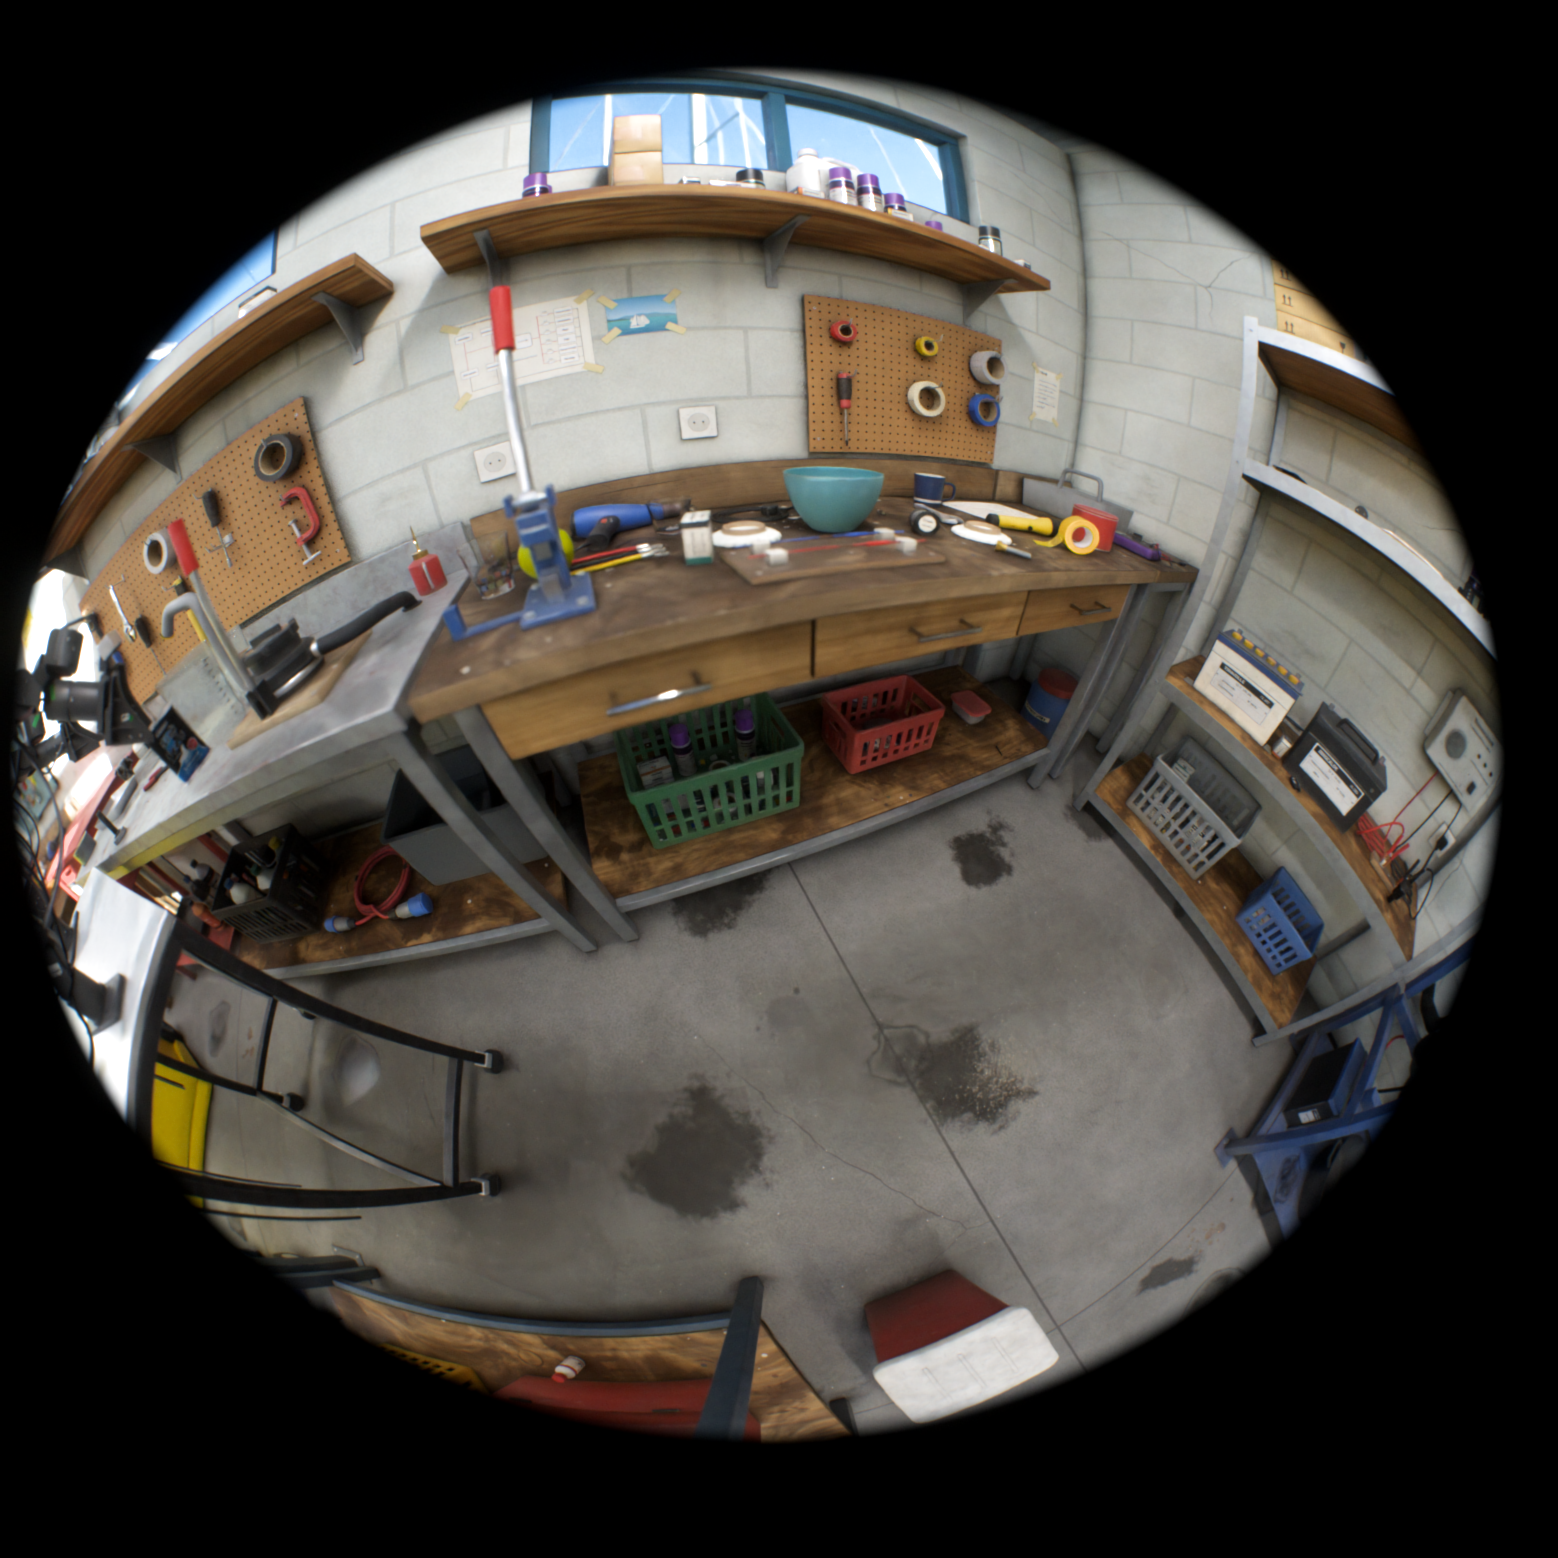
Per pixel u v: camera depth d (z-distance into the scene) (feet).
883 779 3.954
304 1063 2.047
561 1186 1.847
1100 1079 2.146
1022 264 1.333
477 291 1.207
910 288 1.946
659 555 2.214
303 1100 1.720
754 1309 0.889
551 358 1.855
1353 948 1.264
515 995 3.096
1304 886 2.114
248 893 2.333
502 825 3.022
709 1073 2.678
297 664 1.433
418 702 1.369
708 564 2.047
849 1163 2.063
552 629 1.627
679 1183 1.973
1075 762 4.809
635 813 3.797
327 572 2.155
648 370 2.173
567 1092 2.490
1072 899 3.479
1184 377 1.675
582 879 2.652
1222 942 2.389
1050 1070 2.341
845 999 3.090
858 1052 2.747
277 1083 1.718
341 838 3.570
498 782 1.894
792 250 1.578
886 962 3.297
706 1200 1.868
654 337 1.980
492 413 1.995
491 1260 1.124
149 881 2.110
